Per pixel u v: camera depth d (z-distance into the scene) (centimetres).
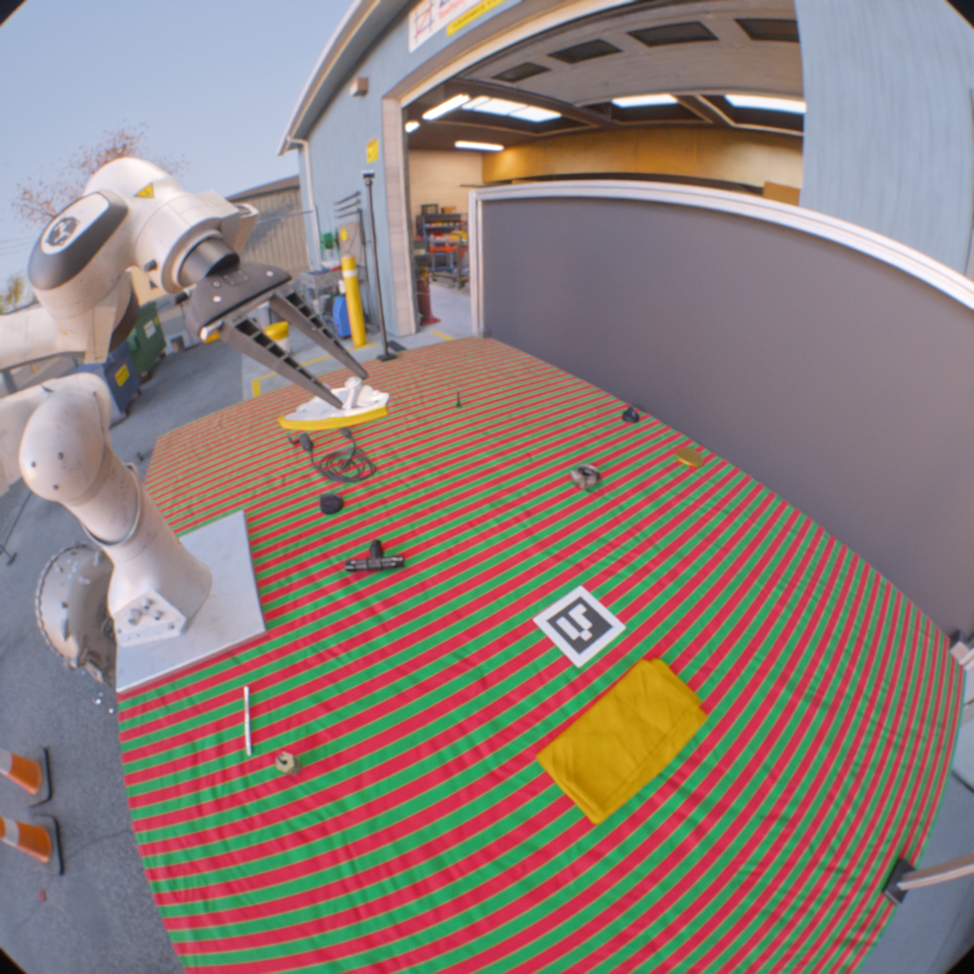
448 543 61.3
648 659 44.2
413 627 49.2
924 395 33.3
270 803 28.6
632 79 211.5
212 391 321.9
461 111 452.6
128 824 53.3
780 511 64.9
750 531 61.1
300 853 24.6
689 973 11.3
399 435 87.2
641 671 41.9
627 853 25.4
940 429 31.9
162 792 25.4
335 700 40.3
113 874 33.8
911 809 14.6
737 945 12.3
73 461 23.0
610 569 56.4
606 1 69.8
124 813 55.8
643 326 84.6
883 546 47.4
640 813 28.9
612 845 26.4
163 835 20.8
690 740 34.7
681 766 32.4
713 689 39.5
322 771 32.9
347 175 358.1
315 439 87.2
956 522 31.2
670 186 56.8
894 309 33.3
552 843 27.4
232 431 92.9
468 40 131.8
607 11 75.8
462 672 44.1
